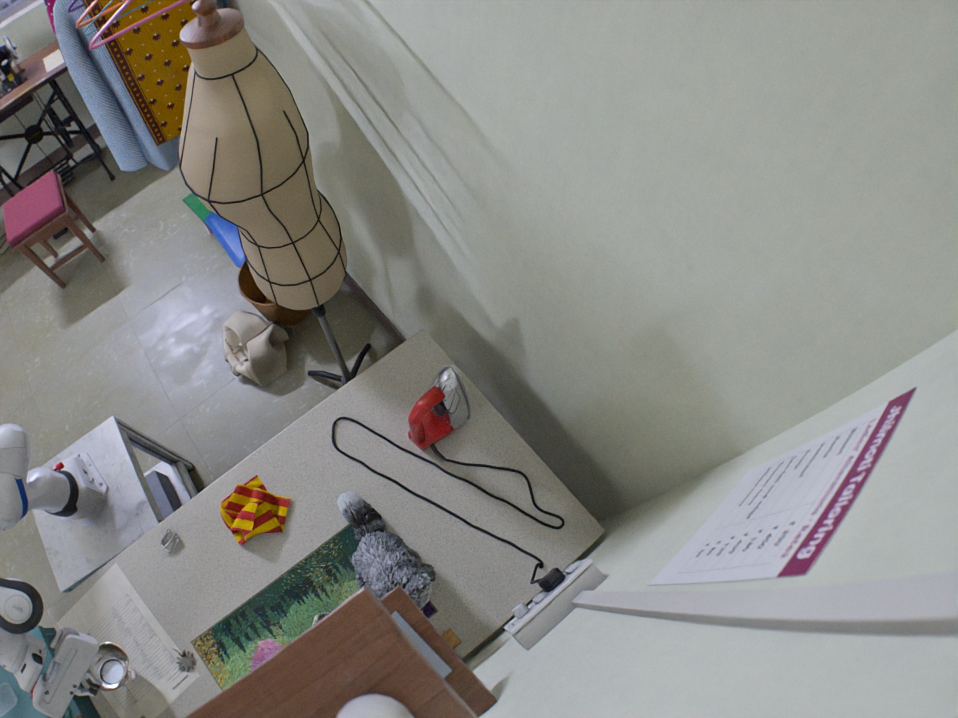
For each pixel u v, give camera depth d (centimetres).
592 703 37.3
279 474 112.3
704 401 72.2
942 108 25.2
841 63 30.0
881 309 39.4
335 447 114.5
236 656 95.3
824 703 16.9
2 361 204.7
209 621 98.1
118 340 209.5
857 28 27.1
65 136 218.4
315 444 115.3
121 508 125.5
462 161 87.2
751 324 55.8
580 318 88.1
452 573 104.0
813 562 28.3
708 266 56.5
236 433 193.0
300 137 80.5
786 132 38.1
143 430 192.5
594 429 110.4
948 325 33.7
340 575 103.4
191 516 107.6
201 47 63.1
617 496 121.9
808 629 22.5
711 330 62.5
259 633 97.6
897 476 27.0
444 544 106.6
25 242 185.8
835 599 21.2
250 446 191.0
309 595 101.4
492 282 108.0
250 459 113.5
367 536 100.6
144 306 216.8
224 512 105.8
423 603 86.5
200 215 234.6
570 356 99.6
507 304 108.6
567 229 75.5
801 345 50.8
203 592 100.7
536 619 72.5
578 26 49.0
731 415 68.5
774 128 38.8
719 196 49.1
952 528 18.2
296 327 212.3
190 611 98.8
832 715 15.9
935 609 14.1
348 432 116.6
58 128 209.1
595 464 121.5
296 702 31.9
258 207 83.2
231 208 81.5
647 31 42.9
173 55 118.2
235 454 189.5
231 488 110.6
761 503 46.5
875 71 28.0
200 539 105.5
